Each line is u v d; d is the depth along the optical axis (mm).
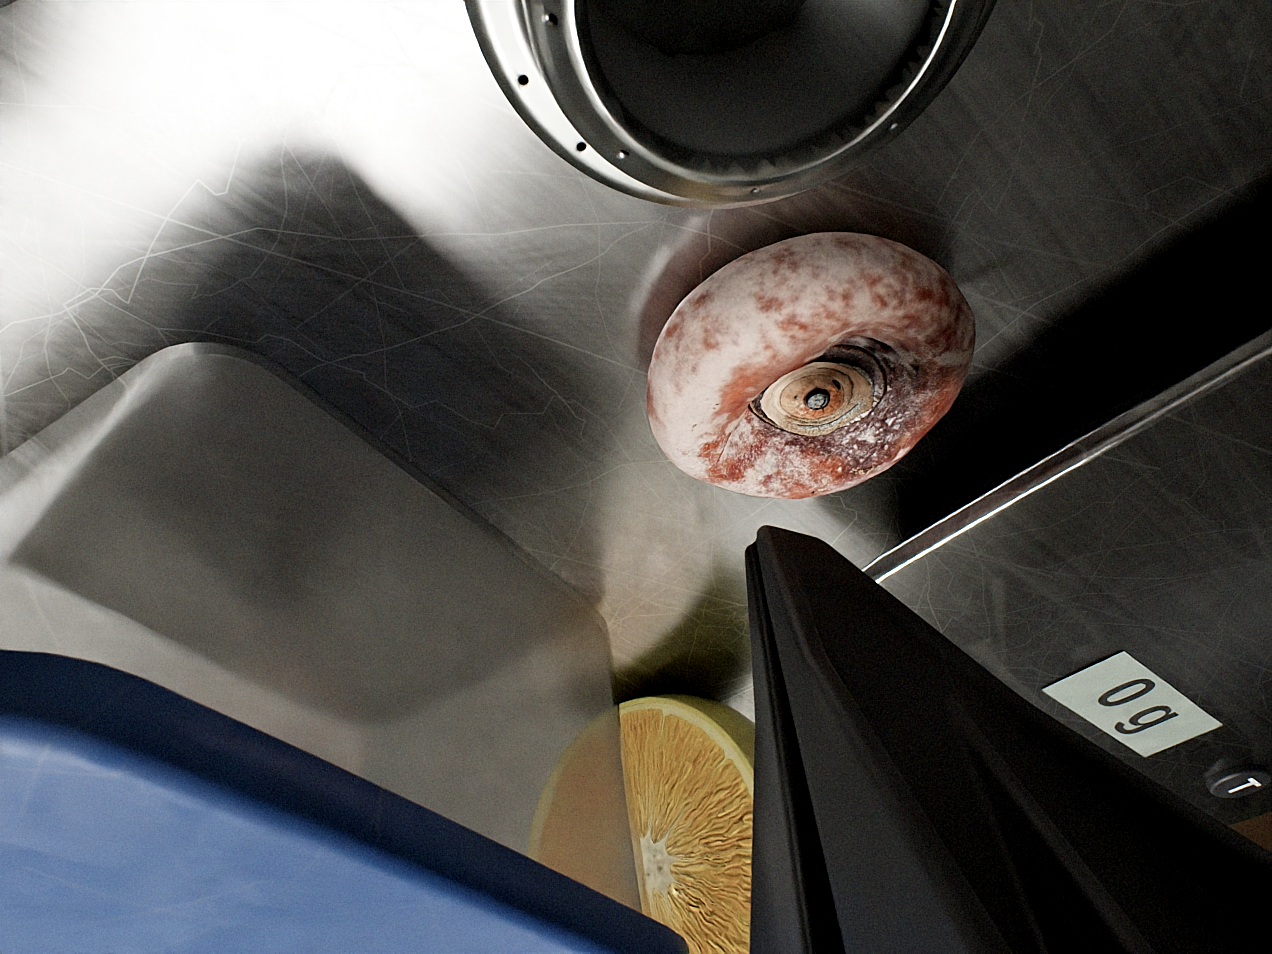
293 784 115
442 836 132
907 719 116
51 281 159
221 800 107
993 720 122
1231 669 235
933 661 127
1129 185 164
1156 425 174
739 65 135
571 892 151
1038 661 227
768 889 109
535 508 209
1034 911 98
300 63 138
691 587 234
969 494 208
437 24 136
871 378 170
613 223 160
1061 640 221
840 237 154
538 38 97
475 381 182
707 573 230
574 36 94
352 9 133
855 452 181
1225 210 169
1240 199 168
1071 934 93
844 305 149
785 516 218
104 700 101
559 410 189
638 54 132
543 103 115
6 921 121
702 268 168
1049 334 186
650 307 173
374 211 155
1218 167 163
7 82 137
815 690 111
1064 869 96
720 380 158
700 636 249
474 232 159
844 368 165
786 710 121
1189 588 210
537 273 166
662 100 121
